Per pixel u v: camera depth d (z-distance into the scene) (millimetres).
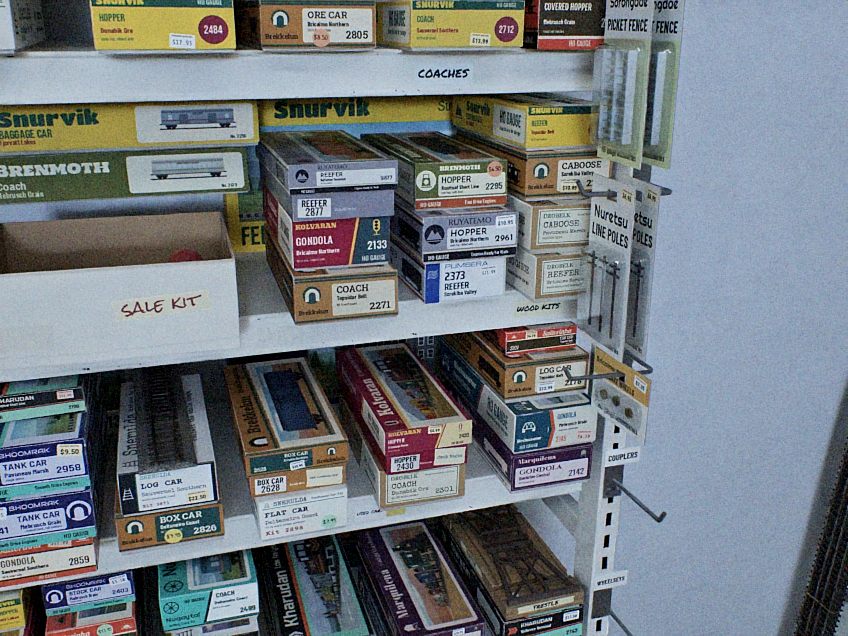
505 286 812
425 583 929
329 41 649
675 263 1180
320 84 686
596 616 919
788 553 1443
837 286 1283
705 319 1227
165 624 787
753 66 1116
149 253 781
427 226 725
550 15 690
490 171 751
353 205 693
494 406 847
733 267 1212
